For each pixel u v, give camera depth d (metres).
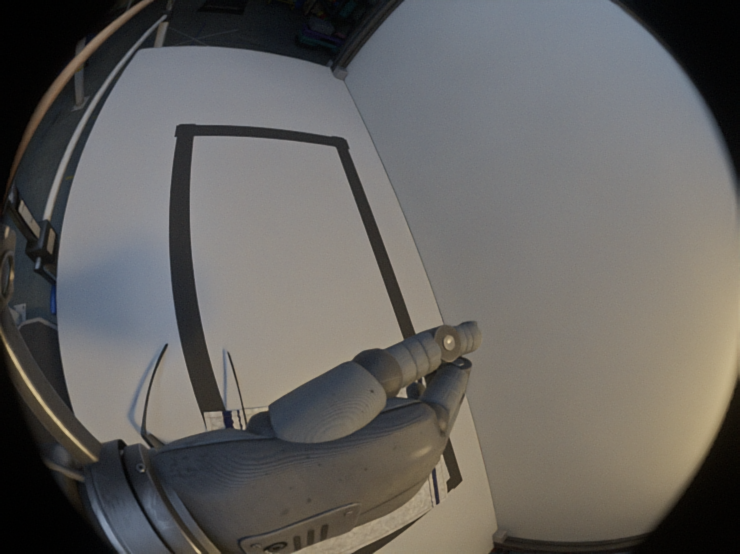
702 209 0.130
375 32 0.579
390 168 0.647
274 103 0.513
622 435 0.256
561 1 0.176
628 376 0.268
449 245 0.551
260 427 0.065
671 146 0.154
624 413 0.263
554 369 0.391
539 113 0.337
